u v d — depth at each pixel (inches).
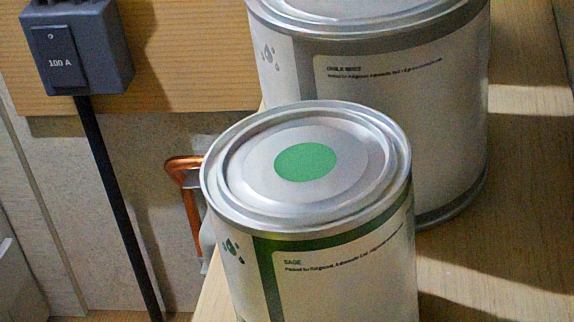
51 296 64.49
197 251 57.70
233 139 16.73
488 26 19.85
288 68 19.13
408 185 15.42
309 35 18.06
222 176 15.78
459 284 19.63
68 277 62.71
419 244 20.91
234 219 14.76
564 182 22.05
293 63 18.90
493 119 24.80
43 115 53.08
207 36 47.40
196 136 53.09
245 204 14.99
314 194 15.14
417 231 21.23
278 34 18.71
